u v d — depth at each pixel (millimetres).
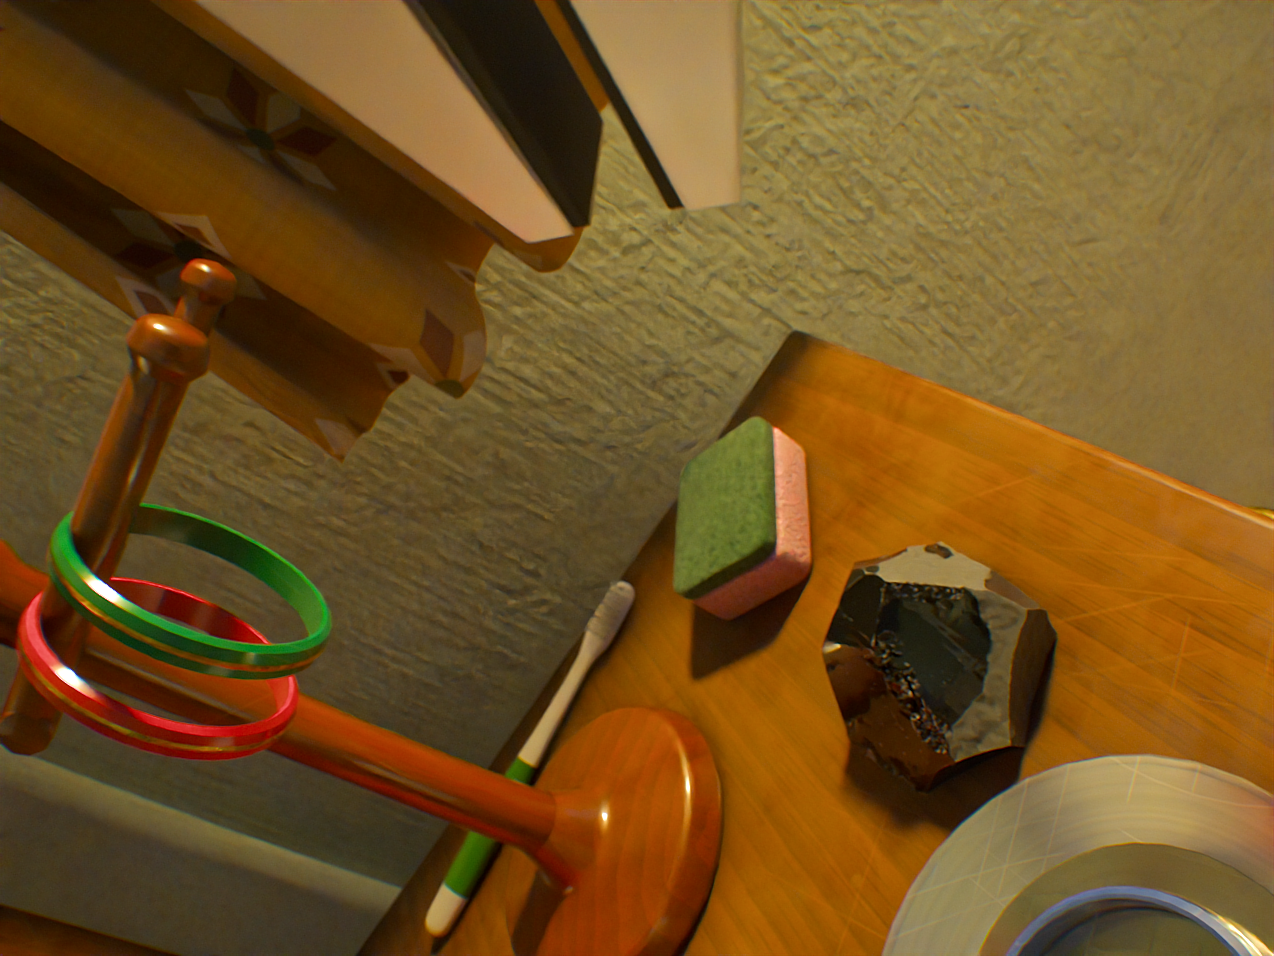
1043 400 703
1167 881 201
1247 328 755
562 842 335
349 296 373
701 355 597
